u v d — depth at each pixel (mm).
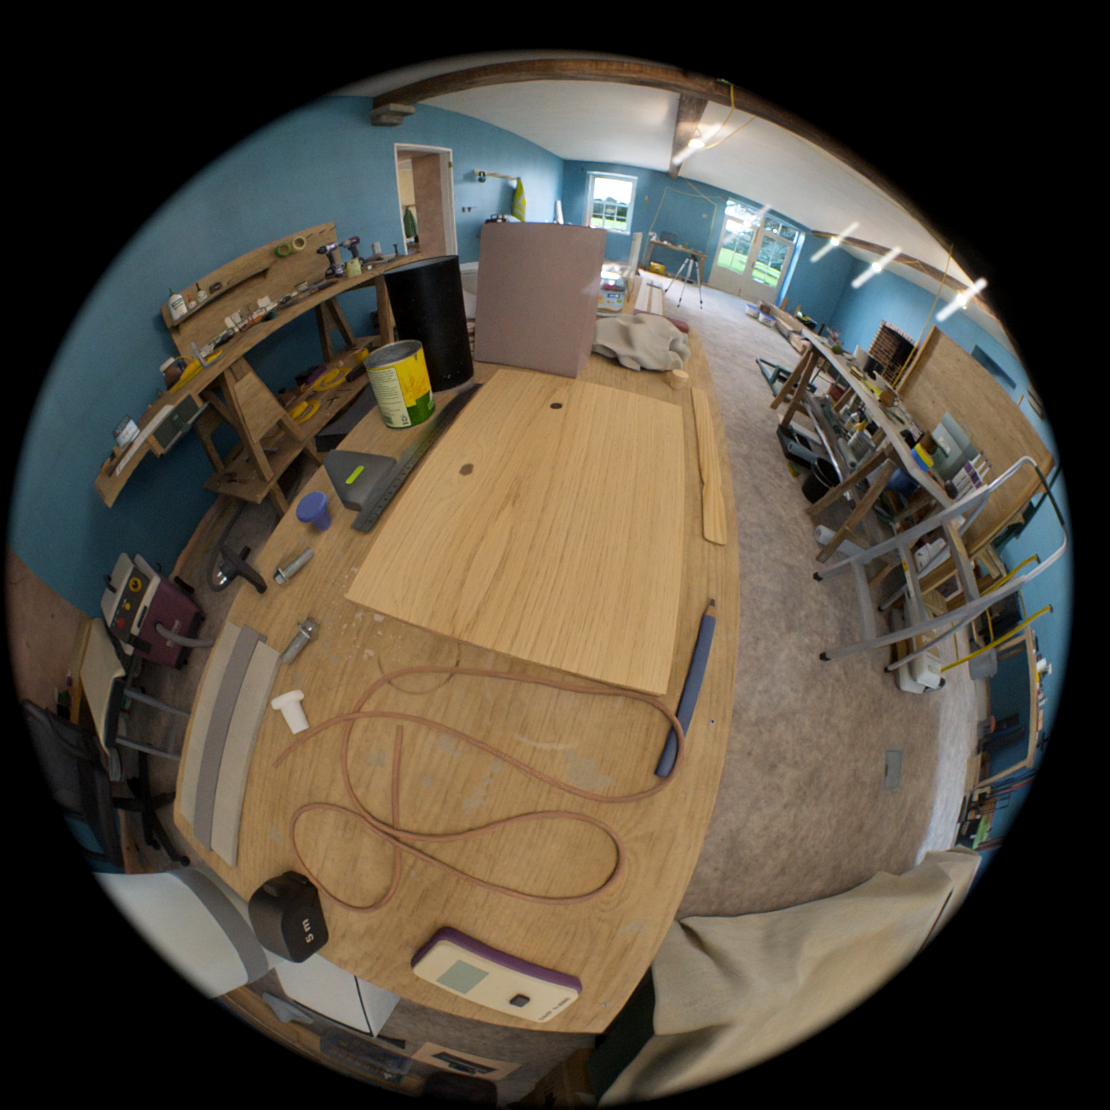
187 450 958
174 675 884
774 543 1306
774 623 1122
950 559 716
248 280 716
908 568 713
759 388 2077
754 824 768
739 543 1293
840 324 3403
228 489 1075
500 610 258
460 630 249
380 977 104
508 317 387
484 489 314
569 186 3255
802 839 702
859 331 2866
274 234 644
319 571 285
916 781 672
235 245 475
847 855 603
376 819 189
